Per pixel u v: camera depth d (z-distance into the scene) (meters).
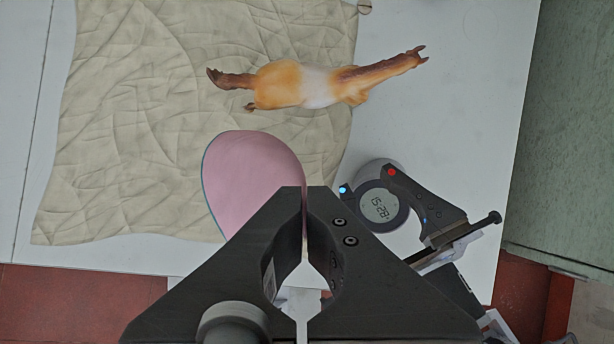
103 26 0.434
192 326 0.086
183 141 0.459
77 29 0.428
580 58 0.552
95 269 0.444
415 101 0.528
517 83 0.564
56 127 0.428
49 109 0.426
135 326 0.087
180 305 0.092
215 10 0.461
